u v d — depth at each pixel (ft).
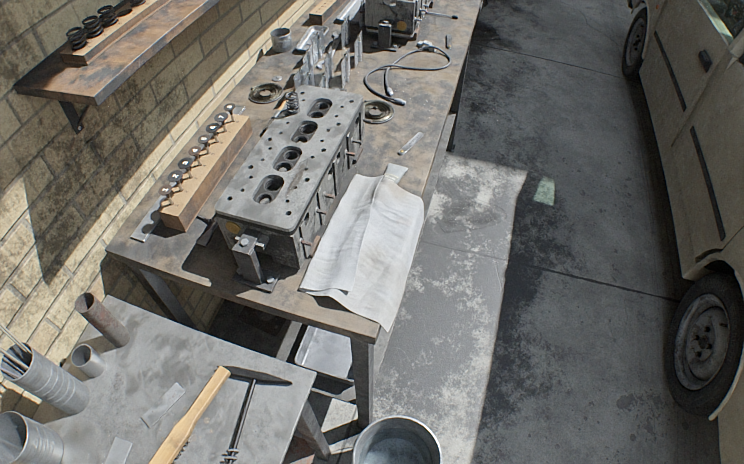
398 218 3.162
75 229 2.780
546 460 4.619
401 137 3.746
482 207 7.058
